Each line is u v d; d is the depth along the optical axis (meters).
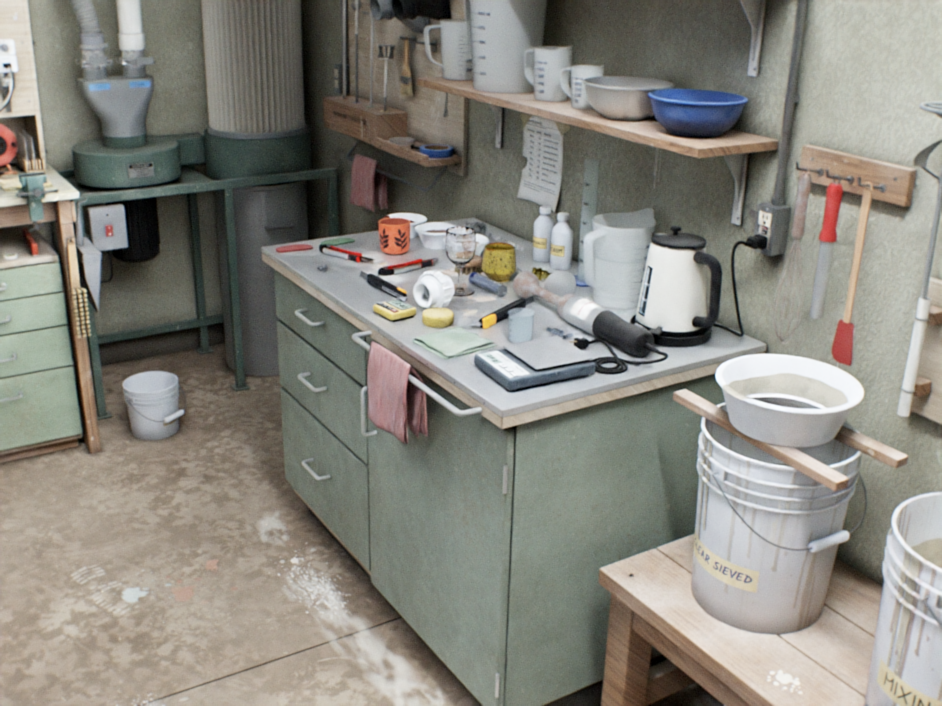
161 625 2.676
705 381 2.223
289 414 3.008
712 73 2.262
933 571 1.524
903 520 1.702
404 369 2.119
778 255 2.198
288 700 2.426
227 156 3.851
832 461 2.022
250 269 4.028
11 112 3.372
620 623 2.162
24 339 3.322
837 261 2.067
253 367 4.187
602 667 2.367
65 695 2.415
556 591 2.195
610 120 2.307
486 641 2.206
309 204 4.337
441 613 2.373
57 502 3.236
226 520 3.165
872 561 2.128
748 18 2.097
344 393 2.623
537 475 2.049
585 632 2.292
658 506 2.279
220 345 4.495
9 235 3.516
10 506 3.204
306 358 2.807
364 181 3.600
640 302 2.276
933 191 1.852
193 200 4.168
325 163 4.121
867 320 2.031
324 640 2.638
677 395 2.043
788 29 2.062
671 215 2.461
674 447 2.241
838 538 1.876
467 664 2.307
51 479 3.370
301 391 2.887
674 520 2.326
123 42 3.603
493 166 3.082
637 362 2.127
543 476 2.059
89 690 2.434
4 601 2.748
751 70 2.152
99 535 3.066
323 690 2.462
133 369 4.230
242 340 4.156
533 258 2.808
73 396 3.473
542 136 2.842
